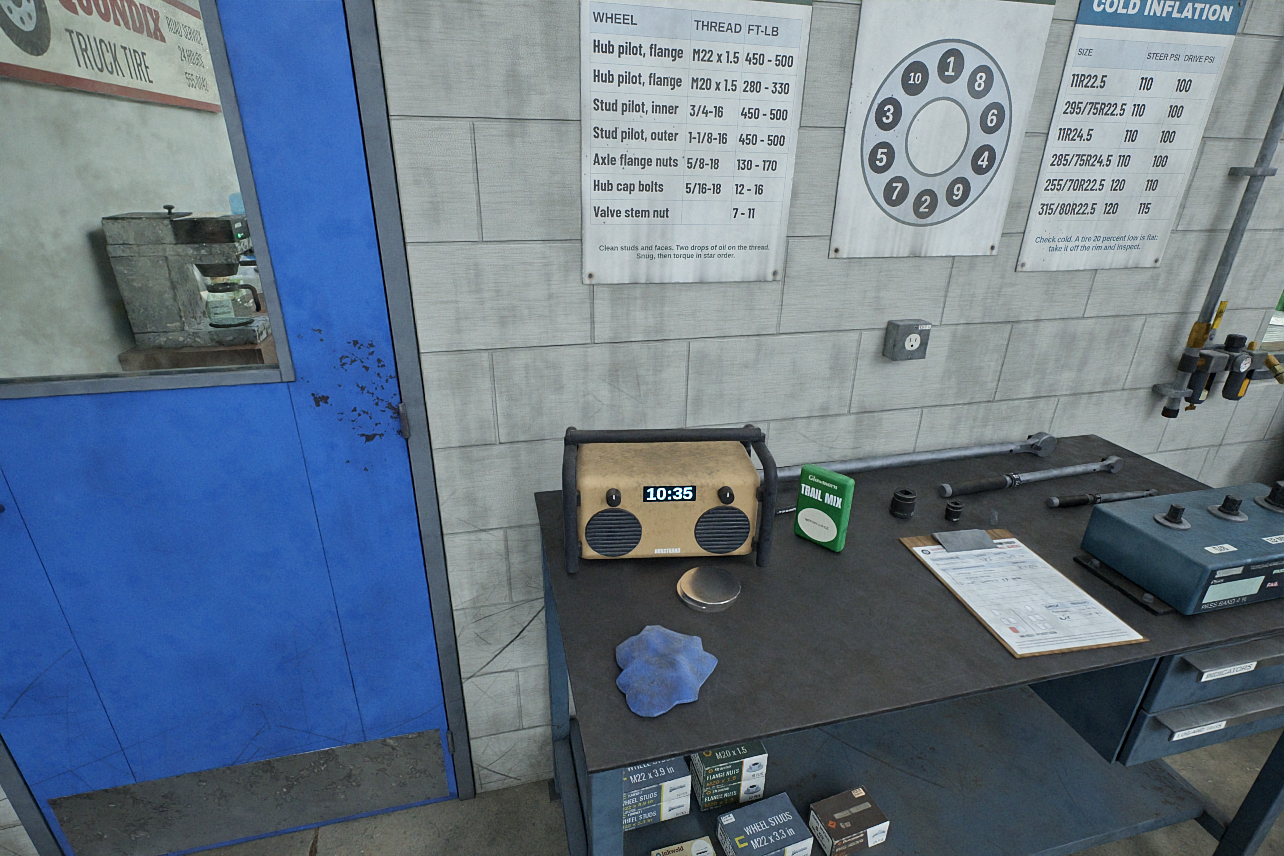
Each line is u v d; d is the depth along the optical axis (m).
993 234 1.400
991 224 1.390
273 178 1.034
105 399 1.101
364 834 1.587
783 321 1.364
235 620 1.320
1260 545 1.027
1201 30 1.330
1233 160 1.482
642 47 1.092
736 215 1.246
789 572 1.118
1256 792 1.354
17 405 1.072
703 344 1.340
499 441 1.315
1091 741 1.172
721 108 1.162
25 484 1.123
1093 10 1.258
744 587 1.077
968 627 0.992
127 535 1.200
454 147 1.086
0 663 1.236
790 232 1.290
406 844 1.565
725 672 0.899
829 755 1.561
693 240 1.244
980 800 1.456
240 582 1.290
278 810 1.538
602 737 0.796
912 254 1.372
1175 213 1.496
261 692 1.401
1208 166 1.472
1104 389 1.665
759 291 1.324
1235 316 1.677
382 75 1.027
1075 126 1.347
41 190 1.925
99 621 1.251
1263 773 1.338
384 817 1.628
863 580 1.100
